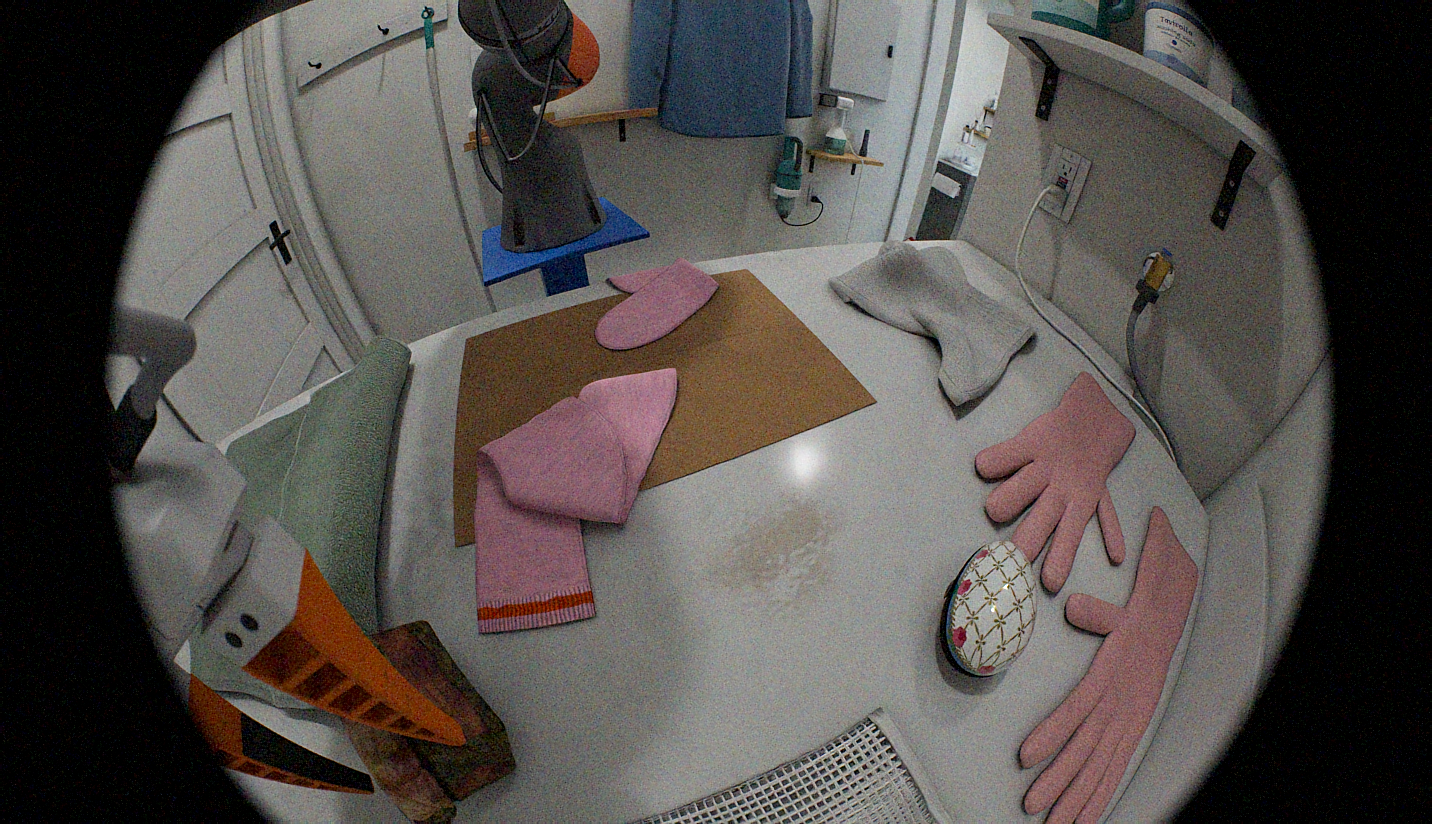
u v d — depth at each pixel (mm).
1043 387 282
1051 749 77
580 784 95
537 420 220
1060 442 221
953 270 377
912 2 812
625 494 192
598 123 944
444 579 152
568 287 759
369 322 976
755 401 250
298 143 407
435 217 894
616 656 141
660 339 292
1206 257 148
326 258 674
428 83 574
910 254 330
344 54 318
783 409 247
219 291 259
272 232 427
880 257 333
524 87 410
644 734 116
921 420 246
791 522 192
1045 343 339
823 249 433
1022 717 103
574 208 604
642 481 205
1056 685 110
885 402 256
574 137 553
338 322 797
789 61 900
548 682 127
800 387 261
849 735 113
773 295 345
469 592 151
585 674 133
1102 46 105
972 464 220
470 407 235
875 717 117
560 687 127
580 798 90
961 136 2032
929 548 180
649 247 1378
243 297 352
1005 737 98
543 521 181
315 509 145
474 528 173
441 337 294
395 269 922
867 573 172
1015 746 92
